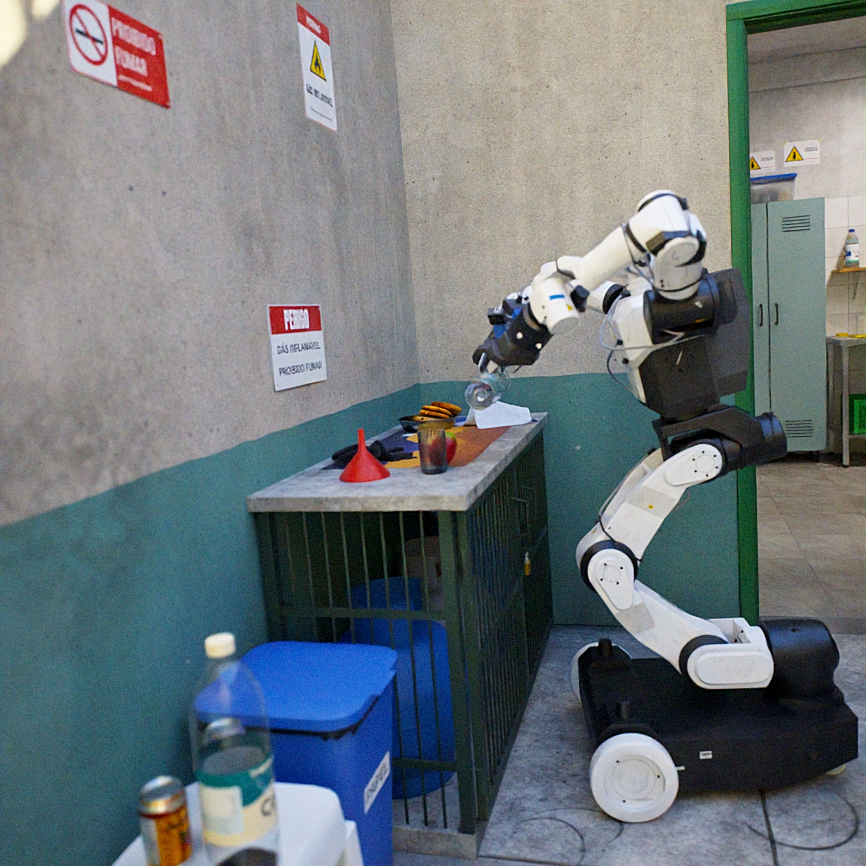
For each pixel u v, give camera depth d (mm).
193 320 1597
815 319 5407
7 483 1132
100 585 1308
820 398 5473
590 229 2818
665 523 2903
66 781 1220
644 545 2000
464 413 3044
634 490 1970
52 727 1197
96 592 1299
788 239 5377
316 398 2150
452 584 1688
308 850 1160
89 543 1287
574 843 1804
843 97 5499
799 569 3471
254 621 1788
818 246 5335
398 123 2927
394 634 1894
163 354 1497
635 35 2684
